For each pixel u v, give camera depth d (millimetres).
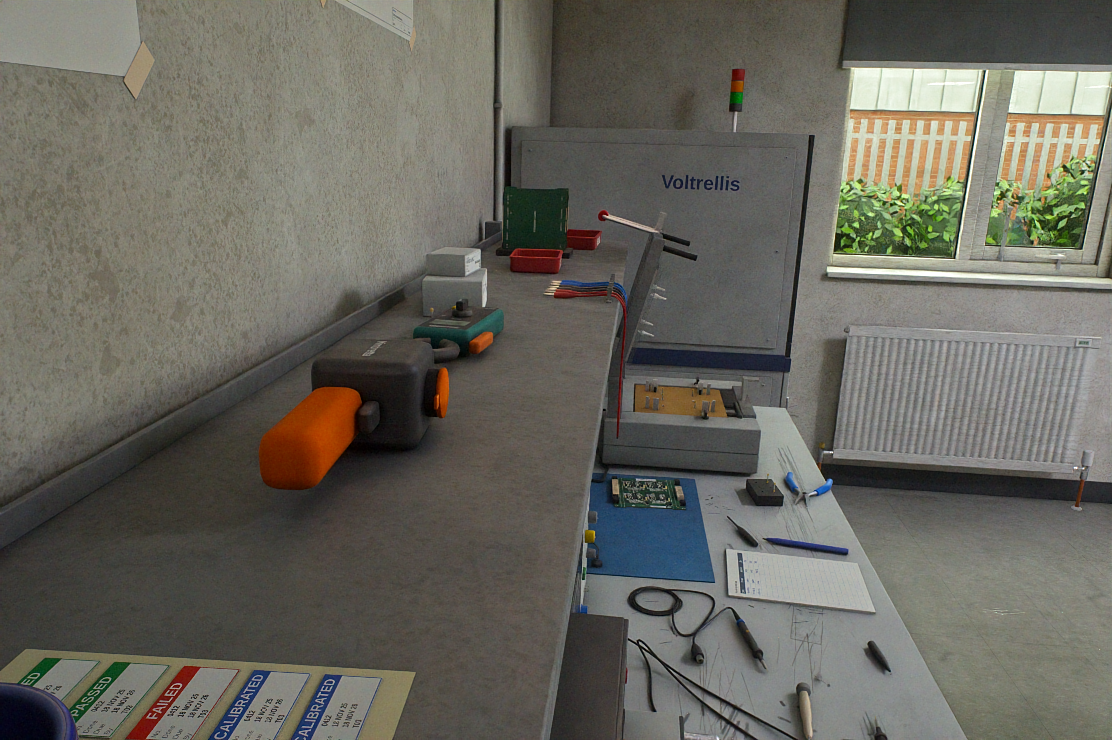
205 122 740
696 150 2263
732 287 2353
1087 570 2973
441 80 1575
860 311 3462
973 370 3386
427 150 1502
